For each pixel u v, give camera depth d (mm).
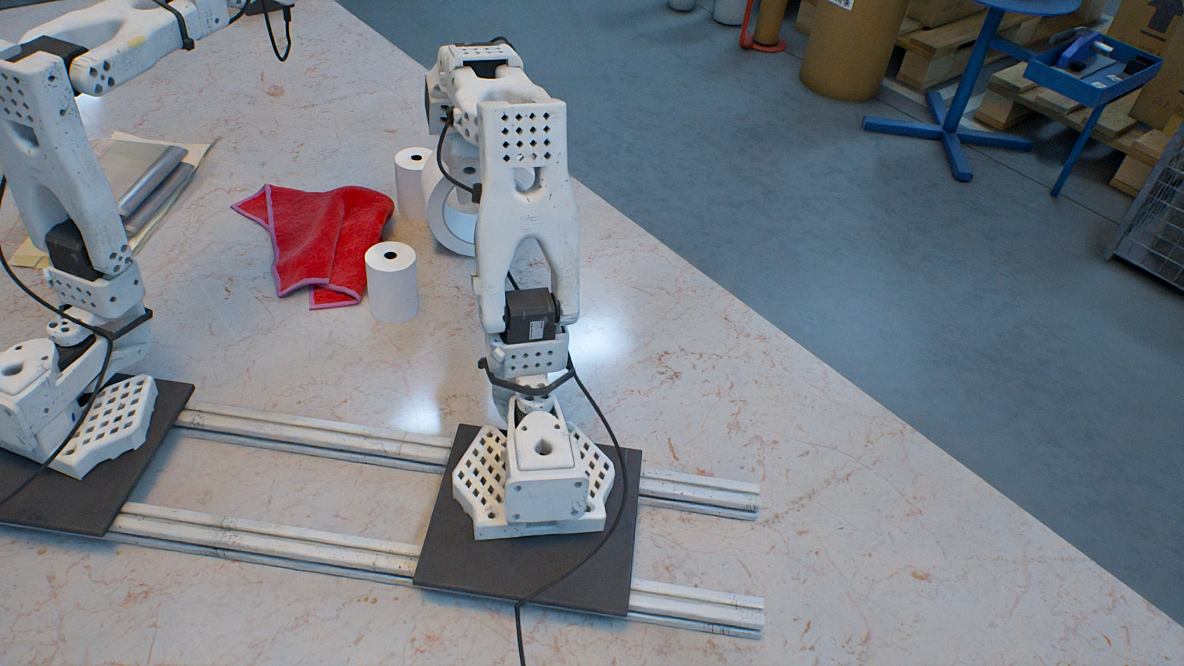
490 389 727
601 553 590
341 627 564
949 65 2964
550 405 587
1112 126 2540
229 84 1055
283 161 945
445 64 638
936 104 2804
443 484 620
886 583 623
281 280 795
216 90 1042
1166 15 2702
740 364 775
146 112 994
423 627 569
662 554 625
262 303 780
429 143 997
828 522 658
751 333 806
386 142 991
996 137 2677
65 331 597
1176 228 2186
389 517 628
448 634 567
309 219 851
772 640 583
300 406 696
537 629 575
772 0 2967
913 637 594
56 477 597
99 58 521
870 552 641
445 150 726
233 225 857
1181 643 608
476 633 569
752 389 753
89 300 598
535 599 561
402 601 581
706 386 751
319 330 761
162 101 1014
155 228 844
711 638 581
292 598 576
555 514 566
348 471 654
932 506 677
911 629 598
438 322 781
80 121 527
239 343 741
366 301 793
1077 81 2193
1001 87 2723
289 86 1064
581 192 951
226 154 946
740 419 727
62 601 561
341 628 564
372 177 938
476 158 714
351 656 551
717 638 581
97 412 618
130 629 551
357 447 648
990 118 2786
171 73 1062
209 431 660
